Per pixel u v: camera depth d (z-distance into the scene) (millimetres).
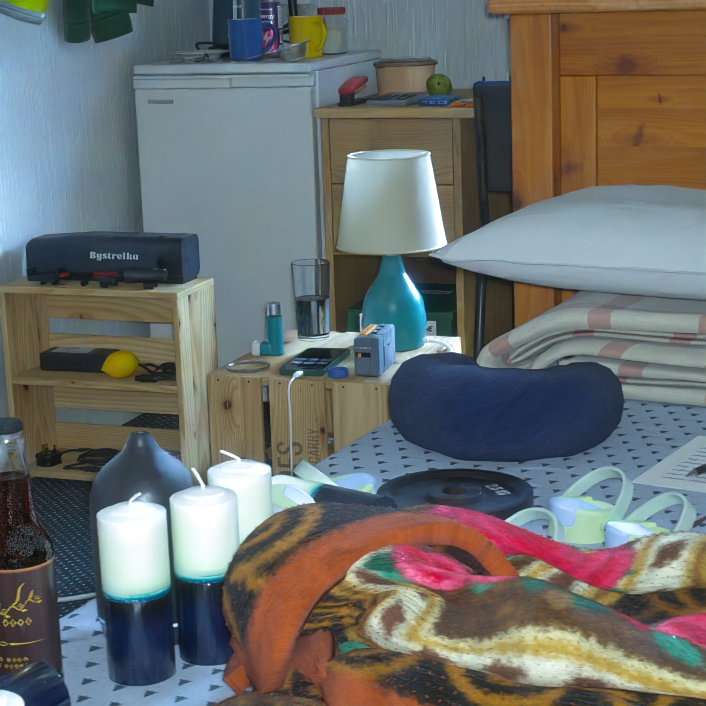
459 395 1988
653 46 2658
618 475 1783
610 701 1157
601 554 1420
